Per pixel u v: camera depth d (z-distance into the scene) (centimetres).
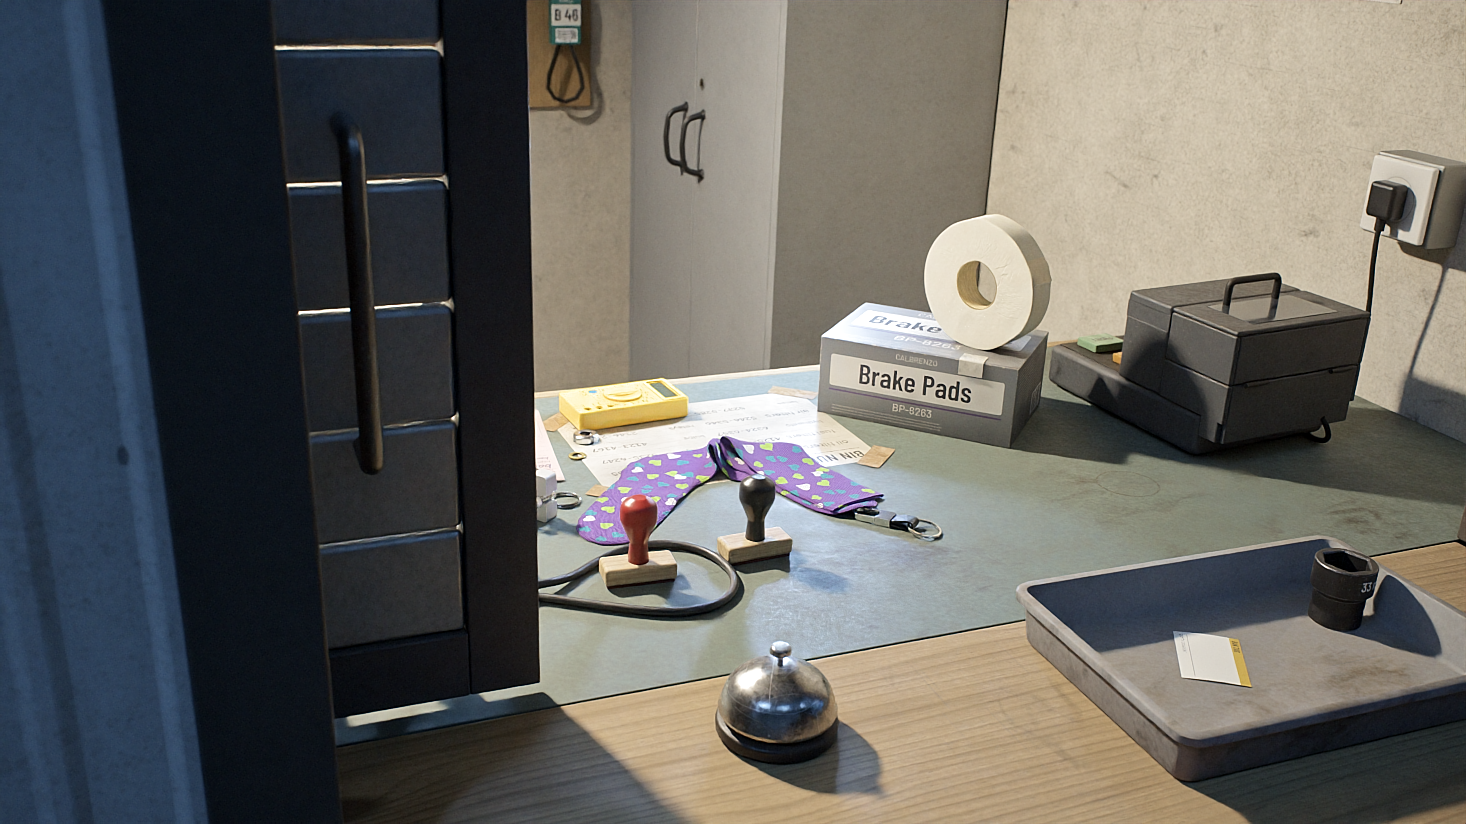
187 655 65.9
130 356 61.8
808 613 108.4
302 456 64.3
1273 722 88.3
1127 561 119.0
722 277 246.6
